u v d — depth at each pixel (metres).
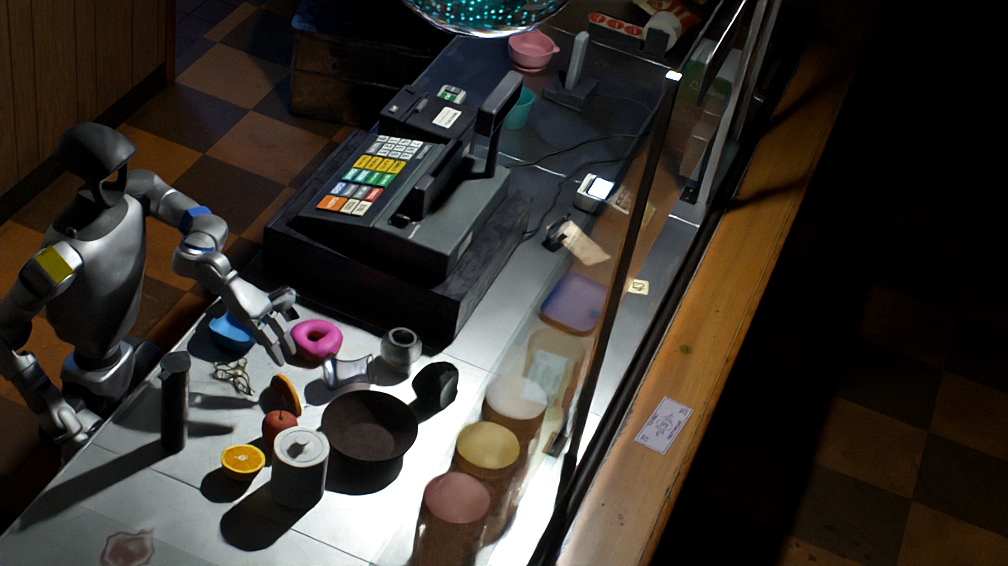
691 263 3.347
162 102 5.020
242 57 5.307
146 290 4.302
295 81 4.999
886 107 5.476
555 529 2.685
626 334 3.074
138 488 2.557
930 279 4.967
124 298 2.861
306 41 4.895
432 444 2.748
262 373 2.816
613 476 2.838
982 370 4.649
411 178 3.059
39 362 4.018
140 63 4.869
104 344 2.885
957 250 5.122
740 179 3.670
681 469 2.885
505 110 2.962
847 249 5.021
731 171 3.661
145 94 4.976
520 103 3.617
